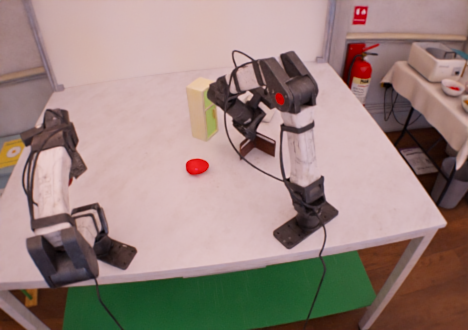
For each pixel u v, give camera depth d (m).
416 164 2.287
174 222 0.943
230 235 0.908
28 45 1.716
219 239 0.899
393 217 0.935
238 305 1.394
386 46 2.149
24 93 1.910
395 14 1.990
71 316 1.339
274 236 0.899
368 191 1.014
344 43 2.060
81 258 0.527
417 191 1.007
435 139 2.587
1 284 0.792
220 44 1.561
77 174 0.811
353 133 1.231
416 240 1.001
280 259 0.893
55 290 1.673
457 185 1.881
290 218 0.946
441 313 1.525
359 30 2.041
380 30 2.059
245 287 1.457
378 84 2.160
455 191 1.918
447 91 1.638
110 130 1.279
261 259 0.859
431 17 2.031
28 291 1.639
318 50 1.652
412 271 1.723
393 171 1.077
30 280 0.796
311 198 0.833
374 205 0.971
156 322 1.336
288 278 1.484
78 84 1.571
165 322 1.337
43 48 1.382
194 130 1.202
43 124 0.702
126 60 1.536
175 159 1.141
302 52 1.649
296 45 1.618
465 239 1.852
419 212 0.944
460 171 2.032
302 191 0.817
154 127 1.283
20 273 0.810
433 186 2.194
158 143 1.208
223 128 1.265
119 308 1.379
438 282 1.658
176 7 1.405
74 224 0.552
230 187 1.040
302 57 1.668
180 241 0.896
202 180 1.065
